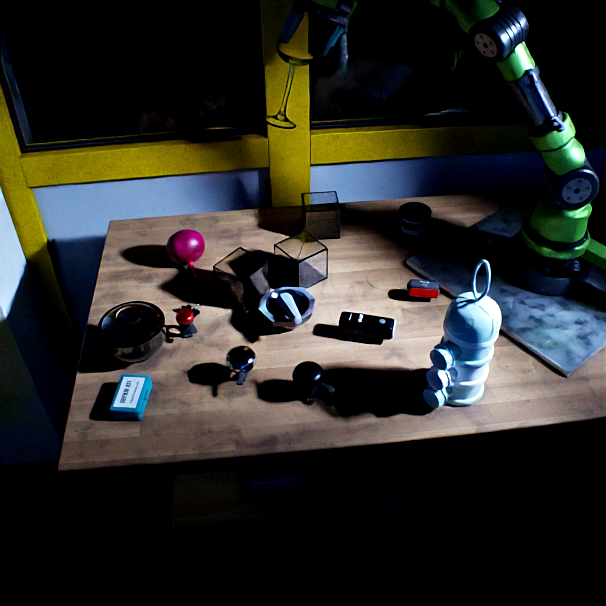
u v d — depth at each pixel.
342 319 1.158
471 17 0.997
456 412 1.041
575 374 1.095
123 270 1.353
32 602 1.592
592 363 1.113
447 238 1.386
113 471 0.986
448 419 1.031
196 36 4.724
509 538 1.703
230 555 1.693
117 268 1.359
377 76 4.184
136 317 1.109
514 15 0.981
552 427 1.024
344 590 1.610
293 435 1.016
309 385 1.038
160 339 1.116
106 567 1.669
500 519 1.748
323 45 1.269
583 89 3.301
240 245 1.410
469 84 3.580
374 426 1.025
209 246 1.410
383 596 1.594
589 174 1.101
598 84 3.147
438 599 1.582
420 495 1.575
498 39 0.977
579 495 1.793
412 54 4.492
